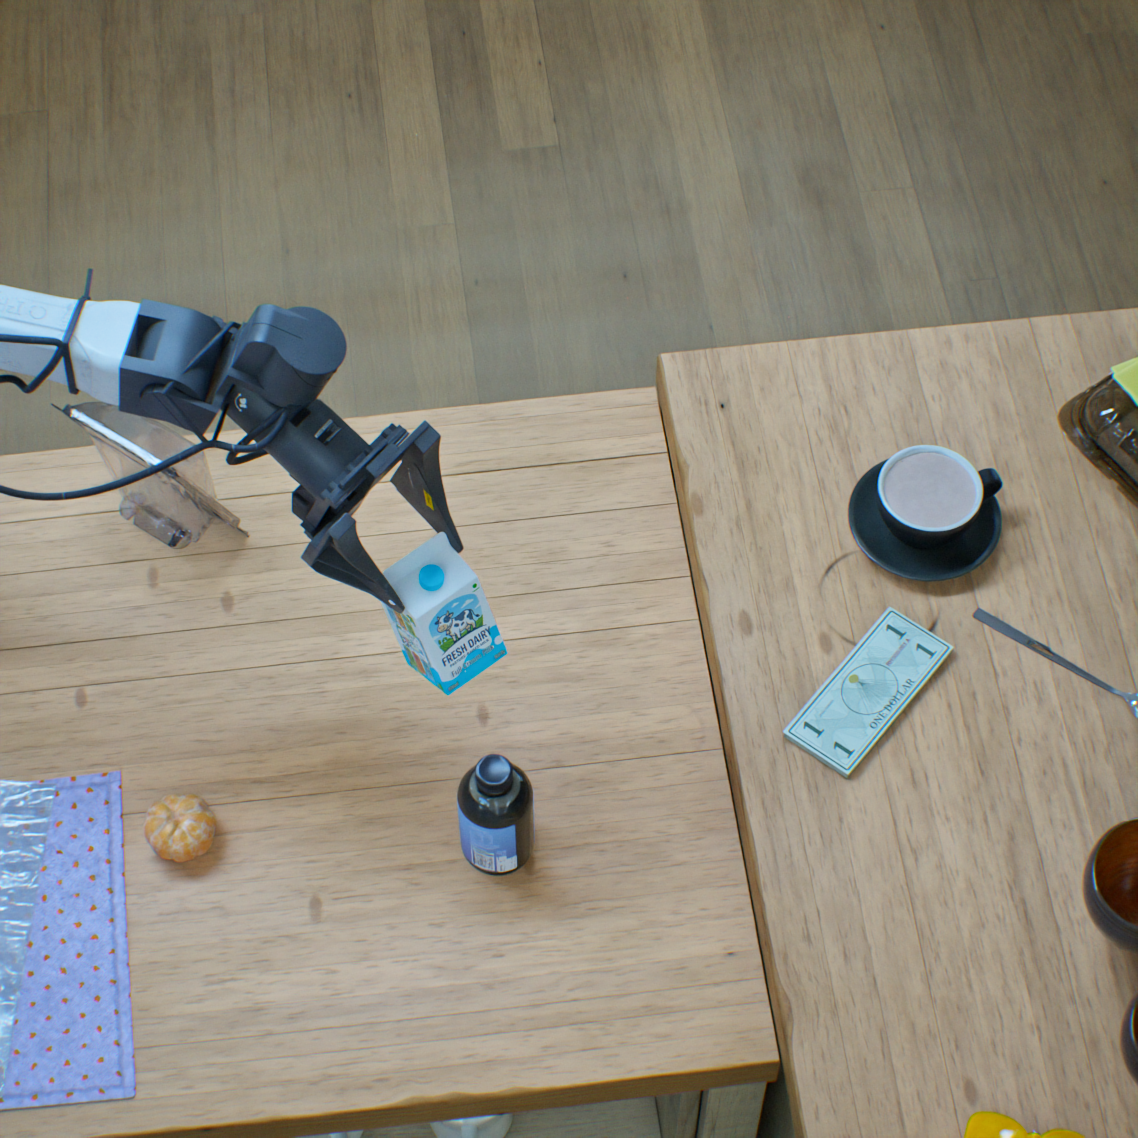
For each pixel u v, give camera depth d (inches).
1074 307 138.88
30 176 144.23
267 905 81.73
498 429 92.08
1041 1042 76.96
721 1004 79.84
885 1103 75.92
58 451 91.58
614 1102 94.43
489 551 89.20
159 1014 79.61
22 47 149.96
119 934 81.01
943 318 138.41
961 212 142.61
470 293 139.32
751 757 82.48
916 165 144.55
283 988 80.13
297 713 85.64
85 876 82.14
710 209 142.66
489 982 80.27
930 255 140.86
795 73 148.50
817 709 83.02
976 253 140.96
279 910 81.63
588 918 81.49
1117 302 139.09
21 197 143.35
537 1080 78.44
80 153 145.17
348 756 84.74
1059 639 84.91
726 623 85.27
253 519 89.94
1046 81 148.31
